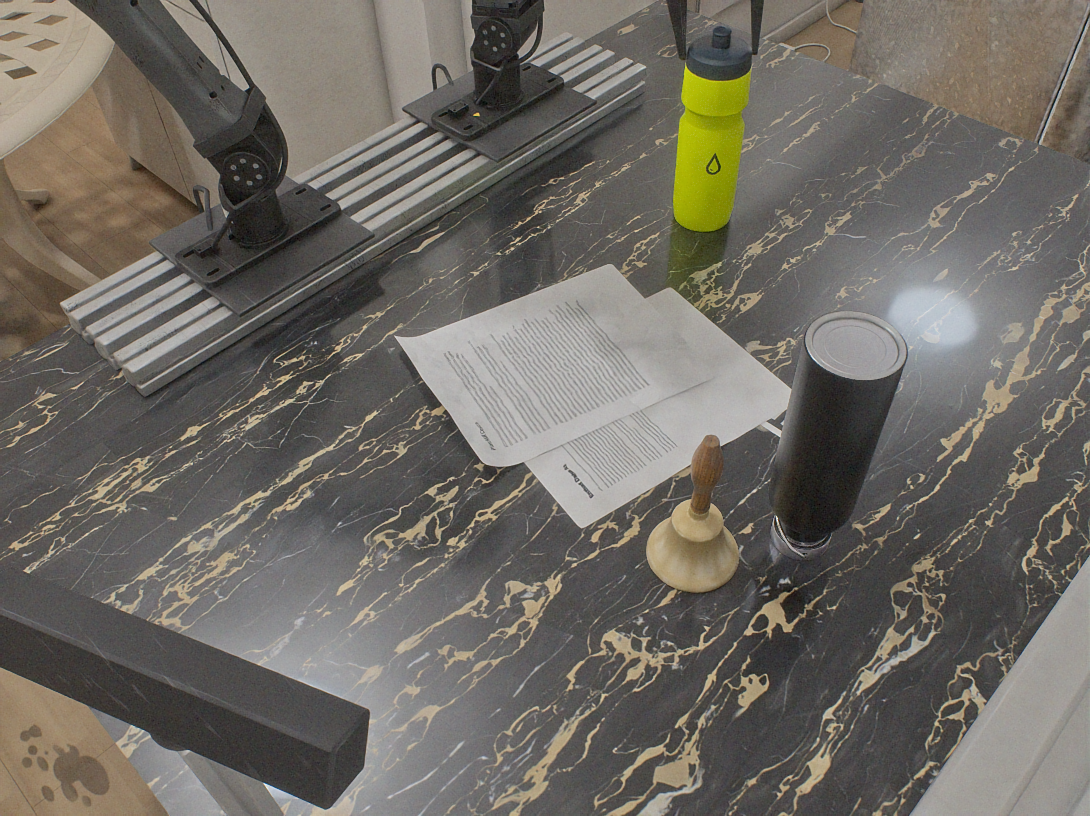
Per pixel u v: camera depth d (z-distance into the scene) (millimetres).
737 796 718
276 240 1088
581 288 1106
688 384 998
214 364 1042
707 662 791
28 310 2391
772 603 825
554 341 1048
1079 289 1080
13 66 1774
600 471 926
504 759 742
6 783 1596
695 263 1130
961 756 159
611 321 1066
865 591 830
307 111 2166
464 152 1229
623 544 870
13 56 1799
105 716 775
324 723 337
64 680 364
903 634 802
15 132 1638
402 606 835
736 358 1023
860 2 3342
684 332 1052
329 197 1172
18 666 371
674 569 835
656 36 1499
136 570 868
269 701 343
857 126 1313
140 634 366
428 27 2063
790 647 797
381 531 888
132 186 2736
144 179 2758
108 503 920
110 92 2508
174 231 1126
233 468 944
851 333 700
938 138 1288
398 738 755
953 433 945
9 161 2841
